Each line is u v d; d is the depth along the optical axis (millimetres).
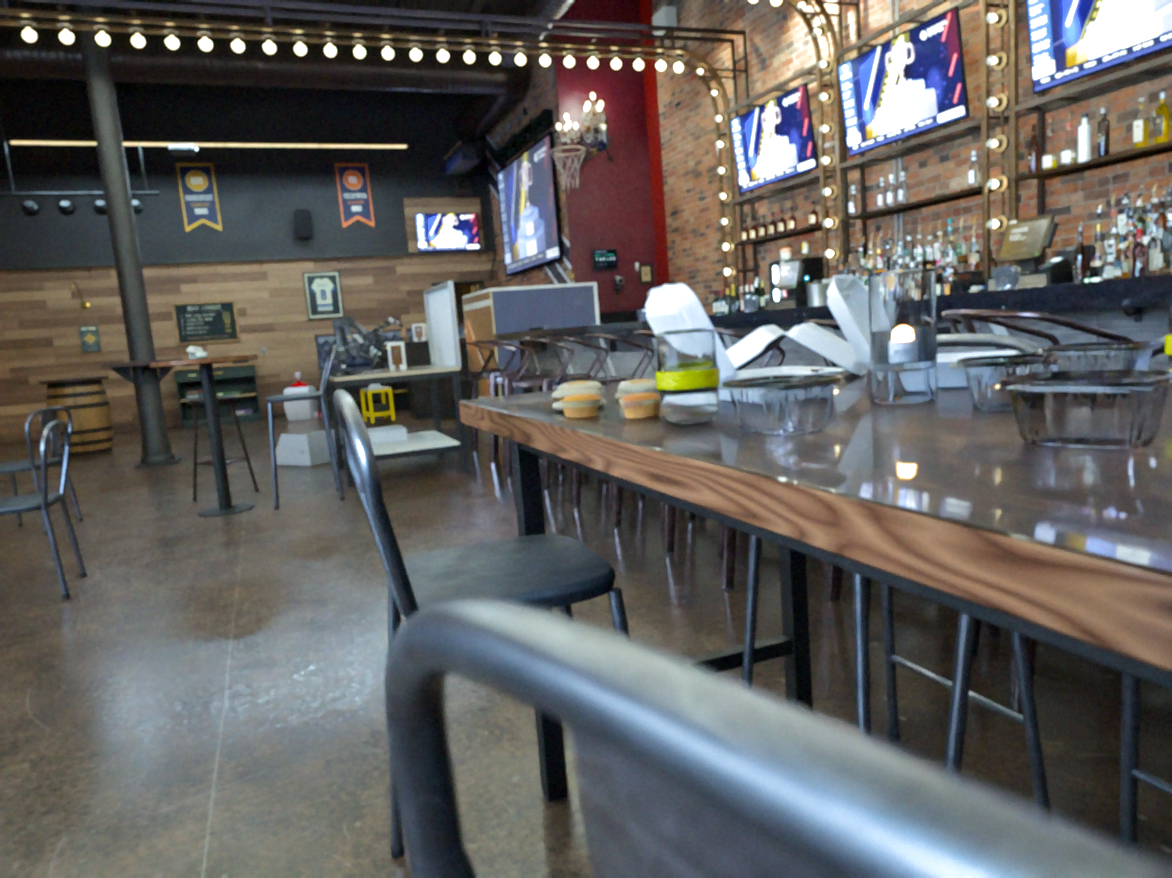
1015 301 2556
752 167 8860
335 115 13784
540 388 6446
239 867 1718
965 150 6664
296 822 1863
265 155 13456
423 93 14263
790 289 7925
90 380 9881
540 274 12779
